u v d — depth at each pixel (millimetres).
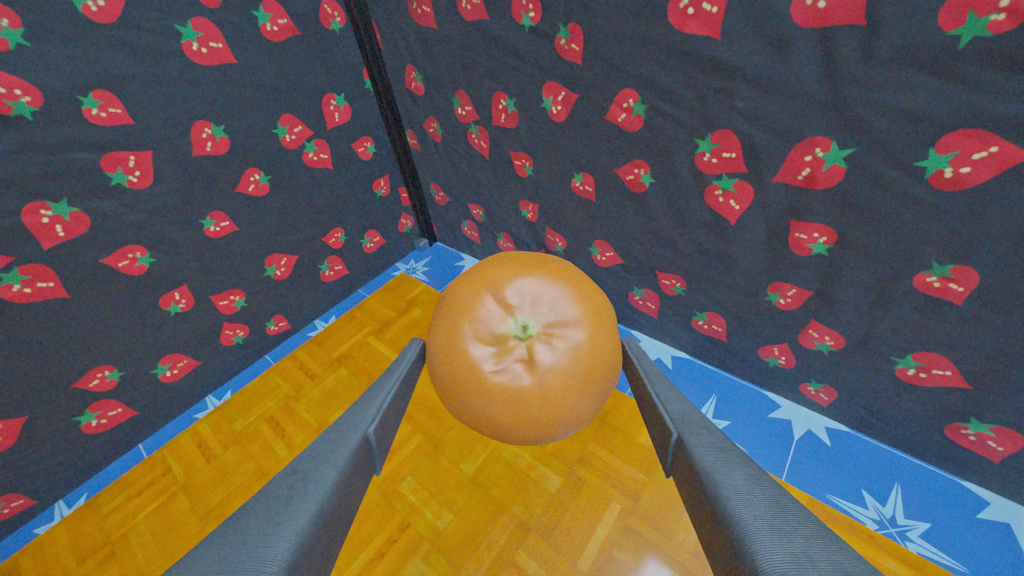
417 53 471
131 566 377
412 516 382
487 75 425
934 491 352
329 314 611
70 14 319
